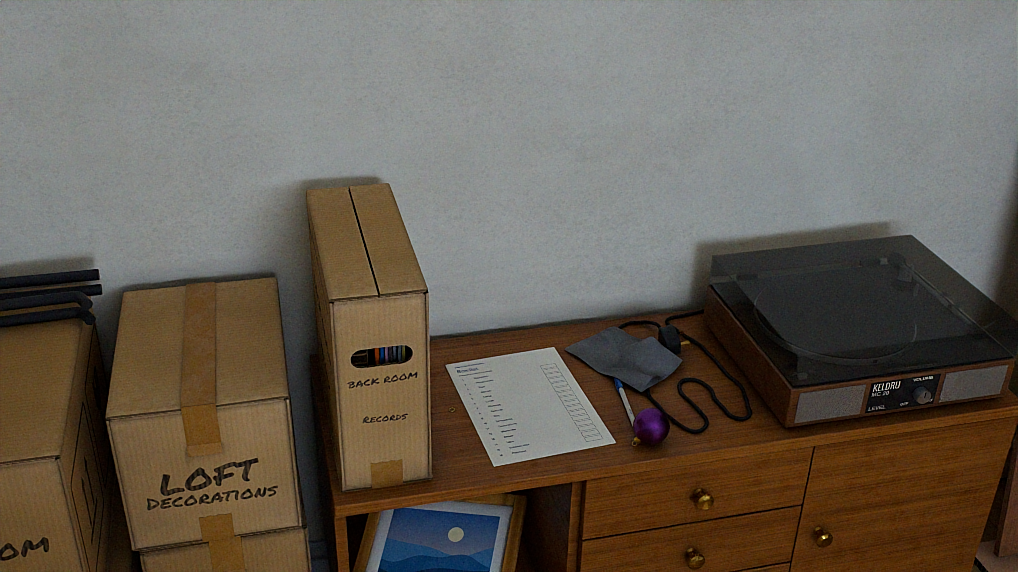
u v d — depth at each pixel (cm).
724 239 212.1
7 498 144.3
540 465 173.3
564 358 199.8
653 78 191.3
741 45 192.3
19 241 177.7
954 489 197.5
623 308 214.3
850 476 189.1
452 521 207.7
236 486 164.6
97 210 178.4
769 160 205.6
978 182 220.5
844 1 193.0
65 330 168.7
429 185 190.8
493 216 197.0
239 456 161.9
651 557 186.8
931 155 214.3
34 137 170.1
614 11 183.3
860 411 183.2
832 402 180.4
